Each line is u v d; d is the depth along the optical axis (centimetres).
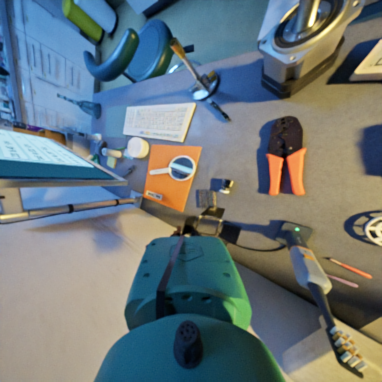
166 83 44.4
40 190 61.3
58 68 162.5
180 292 7.9
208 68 35.8
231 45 94.4
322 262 28.0
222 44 97.6
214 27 99.1
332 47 19.3
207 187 41.1
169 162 47.9
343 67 22.8
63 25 150.6
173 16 116.7
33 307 19.7
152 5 121.8
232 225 24.3
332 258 27.1
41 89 160.5
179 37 116.3
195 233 22.7
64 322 18.8
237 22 90.4
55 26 147.1
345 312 27.1
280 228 30.3
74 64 170.6
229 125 34.8
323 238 27.4
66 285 23.6
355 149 23.3
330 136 24.8
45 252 29.4
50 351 16.0
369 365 13.3
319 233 27.7
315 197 27.2
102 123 72.4
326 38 17.5
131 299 8.6
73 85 178.8
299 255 19.3
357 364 8.3
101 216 49.5
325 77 24.1
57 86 166.7
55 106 175.7
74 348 16.6
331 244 26.8
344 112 23.4
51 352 15.9
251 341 5.6
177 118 42.6
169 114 43.8
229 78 33.2
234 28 91.9
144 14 131.0
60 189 67.6
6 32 127.4
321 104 24.9
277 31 19.4
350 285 25.7
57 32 149.9
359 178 23.5
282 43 19.4
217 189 39.3
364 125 22.4
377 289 24.2
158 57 65.4
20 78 146.3
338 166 24.8
